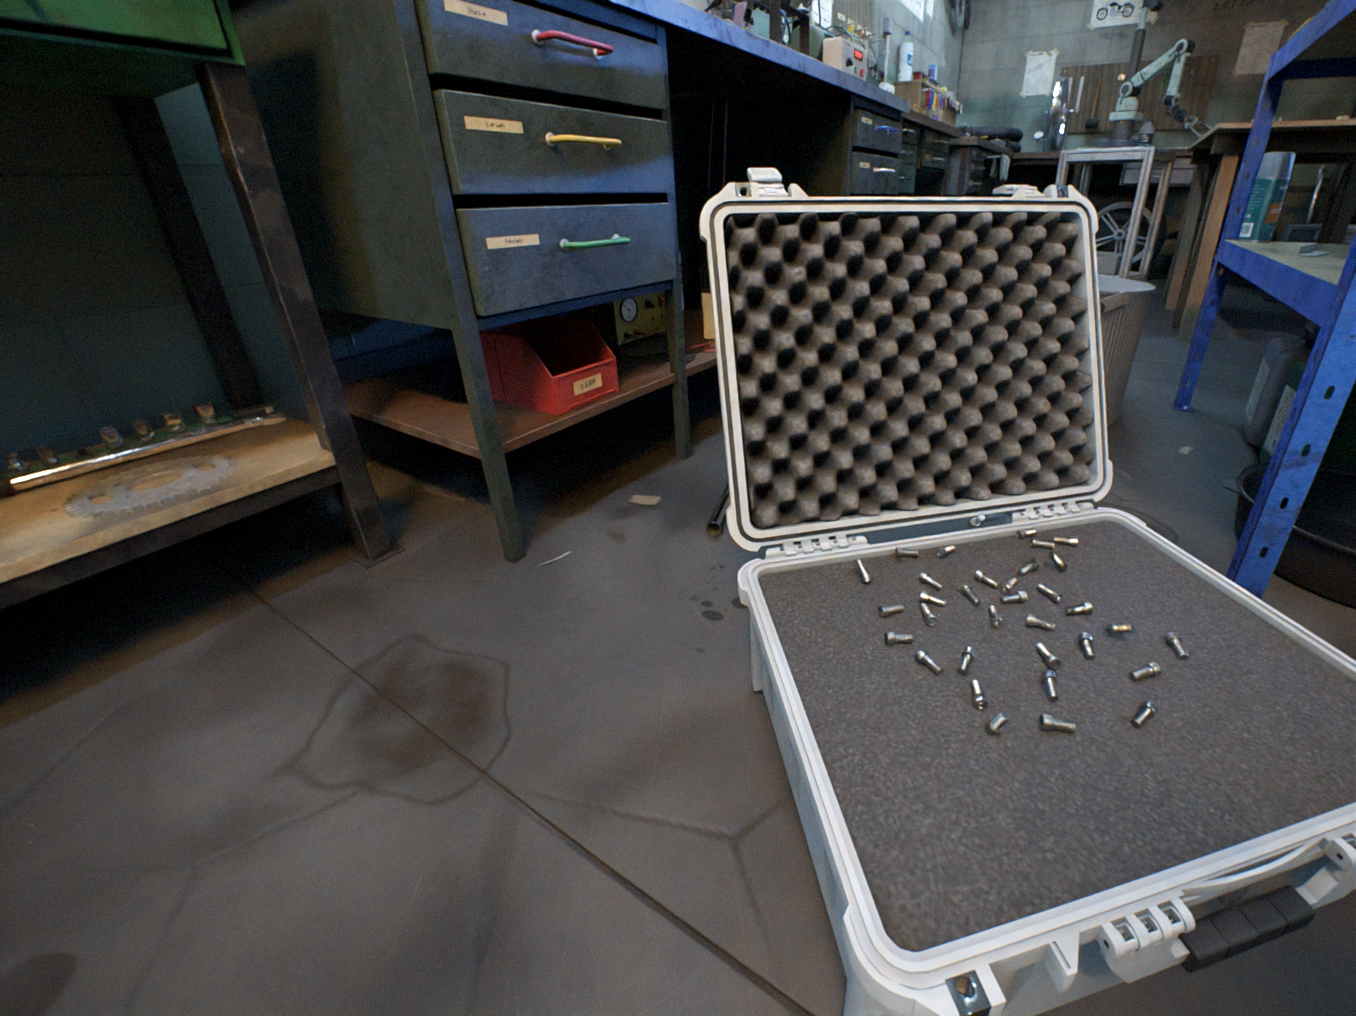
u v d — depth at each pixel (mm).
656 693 668
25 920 442
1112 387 1378
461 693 665
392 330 1246
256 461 803
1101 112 4163
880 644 530
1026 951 303
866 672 499
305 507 1077
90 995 399
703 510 1061
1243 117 3784
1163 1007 394
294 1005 398
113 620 779
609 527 1003
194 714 634
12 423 800
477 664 709
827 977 416
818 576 626
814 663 509
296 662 709
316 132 792
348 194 804
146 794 544
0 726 614
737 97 1668
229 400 1019
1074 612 558
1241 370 1890
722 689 673
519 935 441
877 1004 329
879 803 388
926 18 3679
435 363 1283
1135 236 2856
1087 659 508
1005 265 723
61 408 840
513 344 956
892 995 289
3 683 671
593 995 406
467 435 886
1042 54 4228
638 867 489
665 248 1046
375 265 833
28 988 401
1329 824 356
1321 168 3429
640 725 627
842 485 695
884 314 668
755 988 410
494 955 429
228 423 893
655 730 620
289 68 771
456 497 1111
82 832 508
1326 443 665
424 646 738
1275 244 1248
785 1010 398
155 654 719
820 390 670
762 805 541
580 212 864
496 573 884
